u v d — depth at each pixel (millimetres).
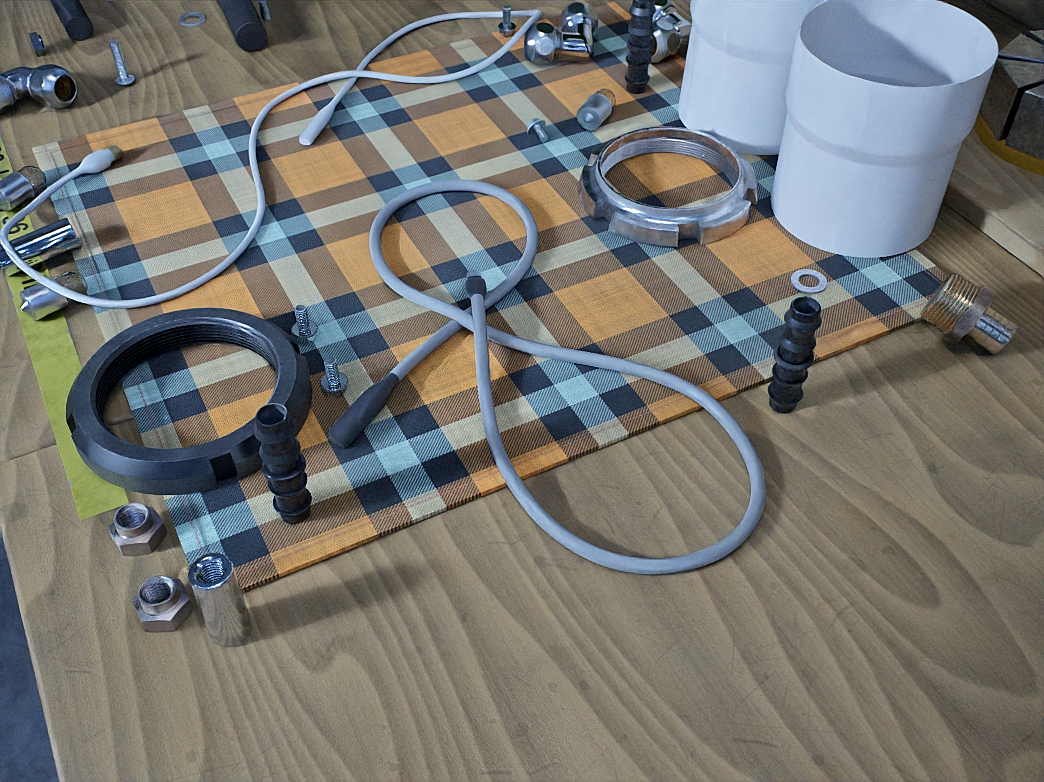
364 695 407
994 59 527
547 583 441
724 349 530
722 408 496
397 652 420
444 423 497
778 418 503
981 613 432
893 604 434
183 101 691
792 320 468
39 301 540
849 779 385
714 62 618
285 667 416
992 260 581
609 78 704
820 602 435
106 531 460
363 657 418
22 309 542
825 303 553
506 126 666
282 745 394
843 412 506
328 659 418
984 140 630
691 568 442
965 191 600
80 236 592
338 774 387
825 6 563
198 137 657
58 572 446
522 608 433
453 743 394
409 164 638
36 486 477
